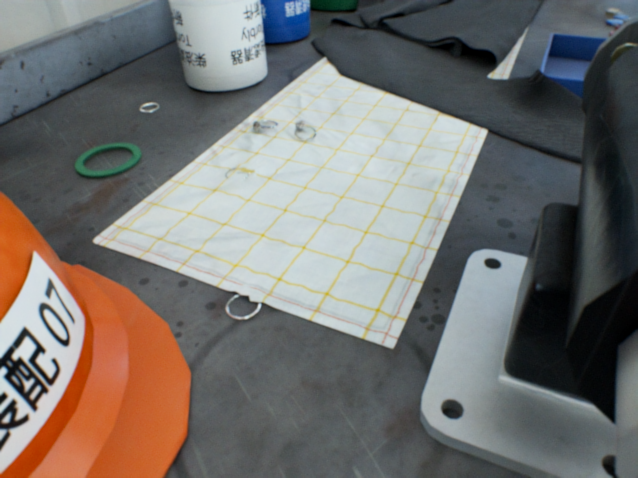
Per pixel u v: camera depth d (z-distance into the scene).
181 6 0.480
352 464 0.206
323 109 0.483
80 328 0.228
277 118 0.471
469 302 0.265
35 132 0.473
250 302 0.283
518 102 0.465
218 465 0.208
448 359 0.237
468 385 0.225
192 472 0.206
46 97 0.525
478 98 0.481
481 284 0.275
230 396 0.235
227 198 0.366
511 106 0.464
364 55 0.591
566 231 0.205
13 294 0.187
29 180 0.402
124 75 0.586
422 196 0.358
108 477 0.201
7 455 0.180
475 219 0.336
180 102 0.514
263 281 0.295
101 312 0.266
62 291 0.220
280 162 0.405
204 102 0.511
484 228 0.327
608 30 0.648
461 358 0.237
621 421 0.110
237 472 0.206
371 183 0.375
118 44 0.596
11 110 0.493
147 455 0.208
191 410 0.230
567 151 0.396
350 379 0.239
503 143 0.417
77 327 0.225
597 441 0.201
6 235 0.199
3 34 0.586
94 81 0.575
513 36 0.581
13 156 0.436
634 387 0.112
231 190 0.374
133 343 0.256
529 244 0.313
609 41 0.252
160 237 0.333
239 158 0.413
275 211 0.351
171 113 0.493
